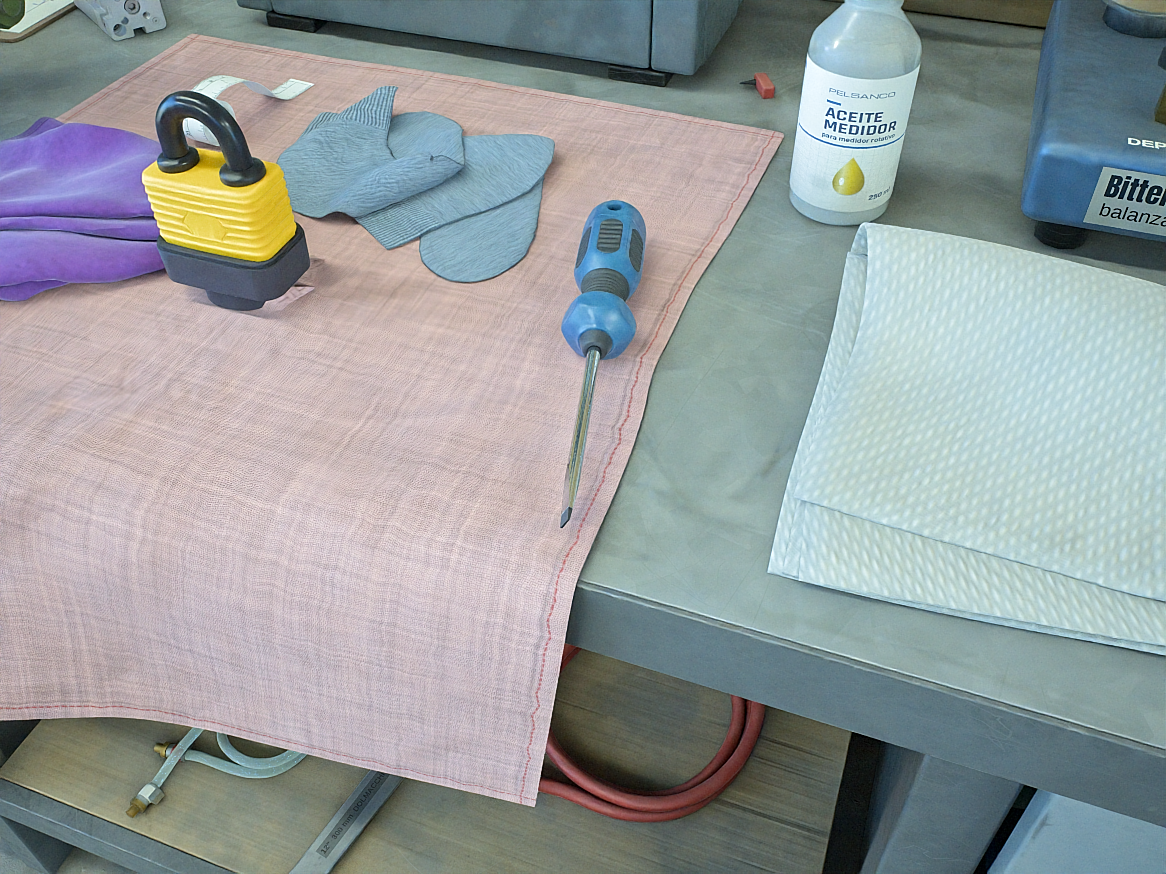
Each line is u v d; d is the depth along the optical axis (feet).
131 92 2.193
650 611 1.229
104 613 1.429
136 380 1.514
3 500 1.363
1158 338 1.345
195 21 2.475
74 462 1.378
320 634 1.357
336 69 2.265
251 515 1.339
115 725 3.546
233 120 1.454
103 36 2.417
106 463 1.378
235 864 3.195
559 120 2.087
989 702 1.126
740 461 1.394
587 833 3.256
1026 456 1.336
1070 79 1.757
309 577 1.323
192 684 1.501
